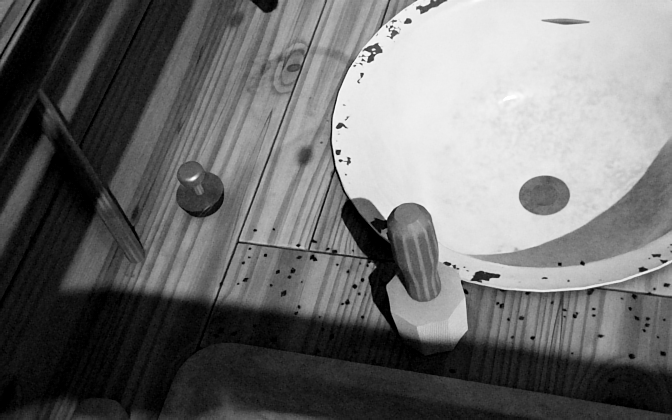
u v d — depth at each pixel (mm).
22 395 707
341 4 935
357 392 708
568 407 664
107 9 756
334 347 729
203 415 747
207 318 767
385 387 698
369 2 929
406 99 903
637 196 873
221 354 739
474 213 902
